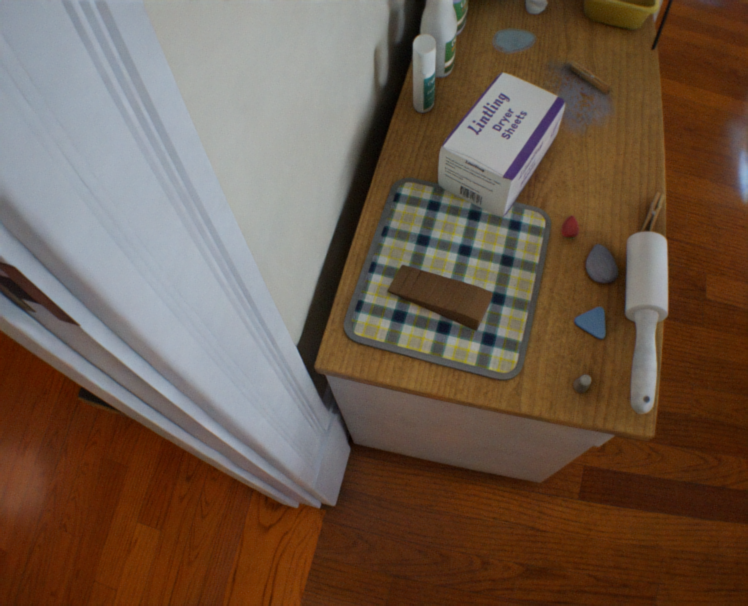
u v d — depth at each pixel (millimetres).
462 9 867
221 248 397
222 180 418
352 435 1075
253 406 524
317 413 798
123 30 228
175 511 1094
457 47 900
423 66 757
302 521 1076
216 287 406
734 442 1093
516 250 734
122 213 276
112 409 1046
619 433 642
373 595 1016
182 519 1087
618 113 832
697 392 1145
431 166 798
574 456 845
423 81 782
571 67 866
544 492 1083
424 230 751
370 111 832
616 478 1084
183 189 326
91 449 1151
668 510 1047
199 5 321
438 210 763
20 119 183
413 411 814
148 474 1127
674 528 1030
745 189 1359
